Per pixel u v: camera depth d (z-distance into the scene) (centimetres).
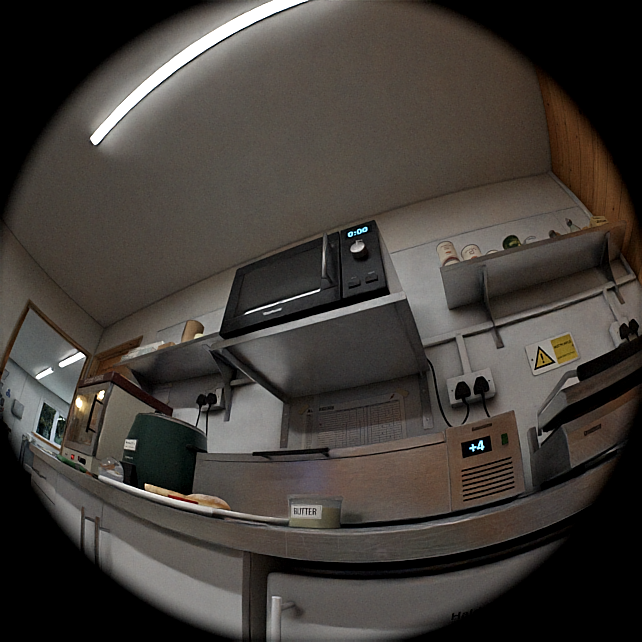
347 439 95.2
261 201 155.7
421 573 24.7
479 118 108.4
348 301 74.8
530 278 91.4
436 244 128.1
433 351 100.4
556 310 84.2
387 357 90.6
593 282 79.7
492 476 47.2
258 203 156.7
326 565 36.0
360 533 25.1
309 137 127.1
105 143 115.9
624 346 31.0
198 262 189.6
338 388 107.0
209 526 31.4
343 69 98.7
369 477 59.2
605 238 70.2
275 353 90.4
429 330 105.8
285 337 84.0
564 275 88.1
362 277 75.5
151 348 141.6
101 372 223.2
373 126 120.9
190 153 130.6
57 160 114.1
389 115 115.6
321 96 110.1
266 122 120.5
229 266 192.5
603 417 31.5
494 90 93.7
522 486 42.3
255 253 184.1
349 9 72.5
